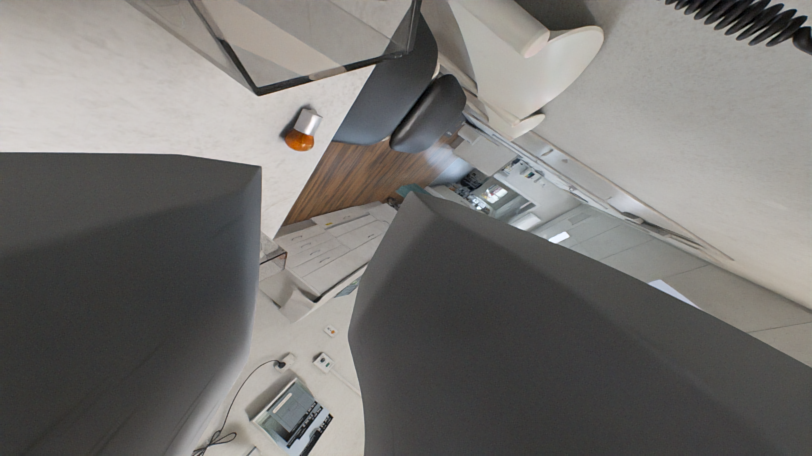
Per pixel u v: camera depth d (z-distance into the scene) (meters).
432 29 0.672
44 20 0.070
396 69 0.482
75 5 0.071
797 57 0.197
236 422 1.132
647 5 0.234
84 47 0.079
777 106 0.248
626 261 1.990
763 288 1.167
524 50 0.234
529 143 1.532
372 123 0.598
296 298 1.427
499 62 0.408
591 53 0.328
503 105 0.608
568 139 0.860
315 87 0.155
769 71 0.221
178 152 0.132
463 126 2.685
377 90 0.495
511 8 0.220
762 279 1.018
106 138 0.104
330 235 1.916
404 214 0.055
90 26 0.076
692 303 1.325
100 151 0.107
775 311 1.064
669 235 1.335
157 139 0.119
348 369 1.603
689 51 0.251
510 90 0.522
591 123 0.593
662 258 1.761
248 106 0.136
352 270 1.725
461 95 0.894
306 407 1.271
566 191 3.584
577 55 0.326
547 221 4.198
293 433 1.165
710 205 0.610
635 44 0.286
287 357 1.443
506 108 0.612
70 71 0.081
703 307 1.267
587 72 0.401
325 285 1.486
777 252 0.625
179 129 0.122
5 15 0.065
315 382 1.439
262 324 1.541
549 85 0.446
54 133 0.092
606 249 2.327
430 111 0.799
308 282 1.436
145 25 0.084
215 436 1.064
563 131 0.806
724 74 0.251
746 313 1.129
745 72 0.235
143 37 0.086
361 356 0.060
